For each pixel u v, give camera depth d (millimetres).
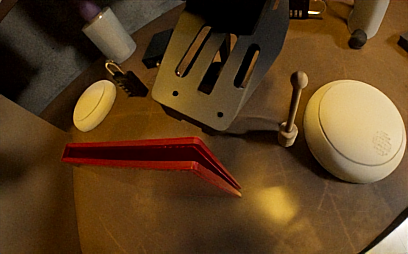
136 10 445
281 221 154
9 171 160
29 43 341
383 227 113
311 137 168
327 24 256
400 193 119
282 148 189
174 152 78
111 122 306
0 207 125
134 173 85
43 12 313
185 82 84
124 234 196
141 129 271
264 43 93
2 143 166
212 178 80
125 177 107
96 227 213
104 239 200
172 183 104
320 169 164
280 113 210
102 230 208
